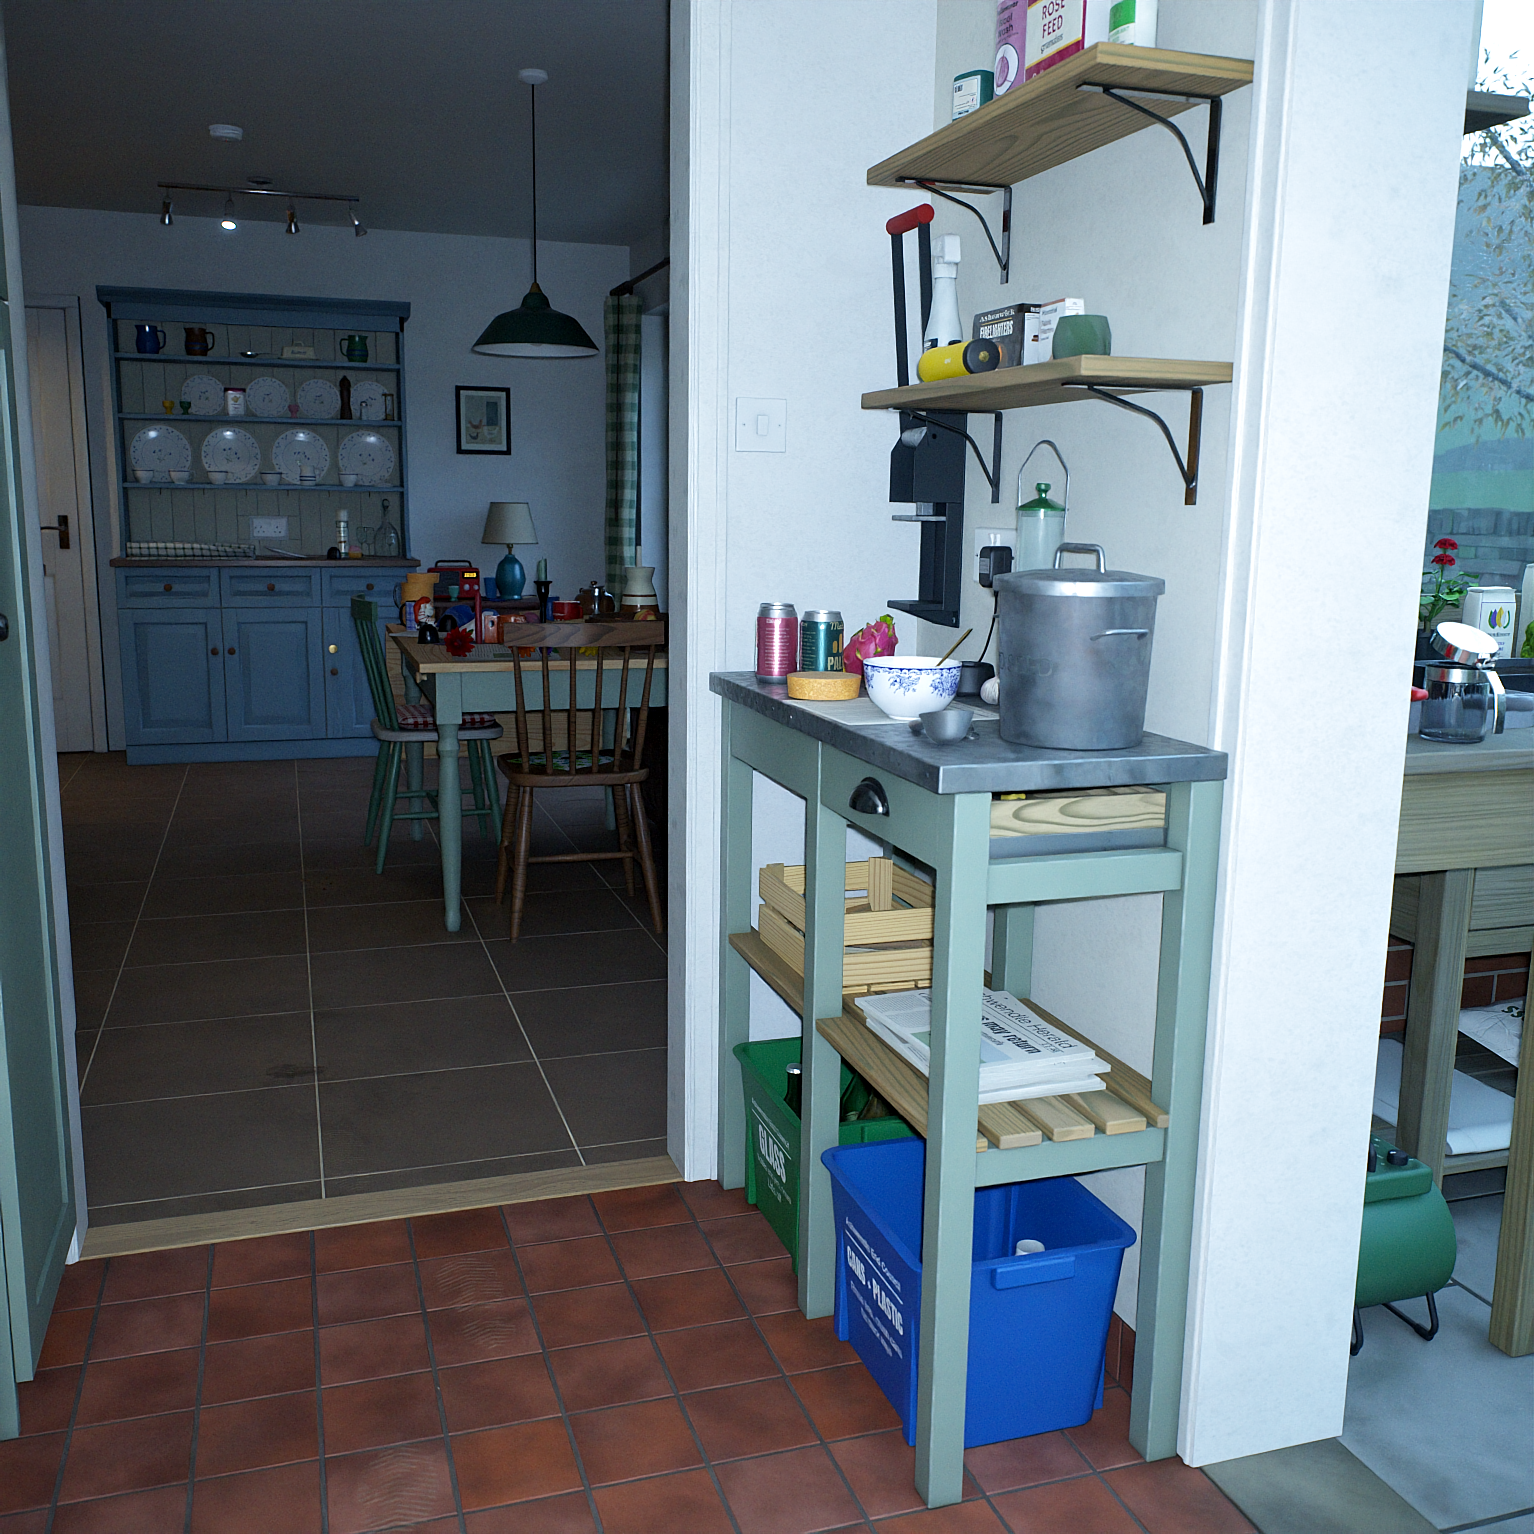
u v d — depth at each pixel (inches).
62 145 206.28
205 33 155.37
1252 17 63.46
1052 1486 70.34
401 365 264.23
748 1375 78.92
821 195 92.65
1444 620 112.05
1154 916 73.62
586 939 156.96
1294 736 66.01
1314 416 63.43
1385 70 61.58
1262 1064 68.66
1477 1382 79.26
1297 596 64.76
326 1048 124.86
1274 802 66.30
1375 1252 80.13
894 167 80.84
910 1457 72.33
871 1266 76.49
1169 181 69.79
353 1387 77.38
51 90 178.19
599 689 153.04
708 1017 99.53
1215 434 67.19
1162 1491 70.07
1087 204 76.84
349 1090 116.12
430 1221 95.25
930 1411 67.82
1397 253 63.30
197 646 253.37
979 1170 66.51
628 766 160.24
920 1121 67.96
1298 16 59.96
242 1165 102.84
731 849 95.91
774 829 99.15
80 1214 90.95
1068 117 69.53
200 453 262.79
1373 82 61.50
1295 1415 73.11
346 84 173.81
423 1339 81.87
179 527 265.02
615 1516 67.83
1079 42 66.89
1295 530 64.14
